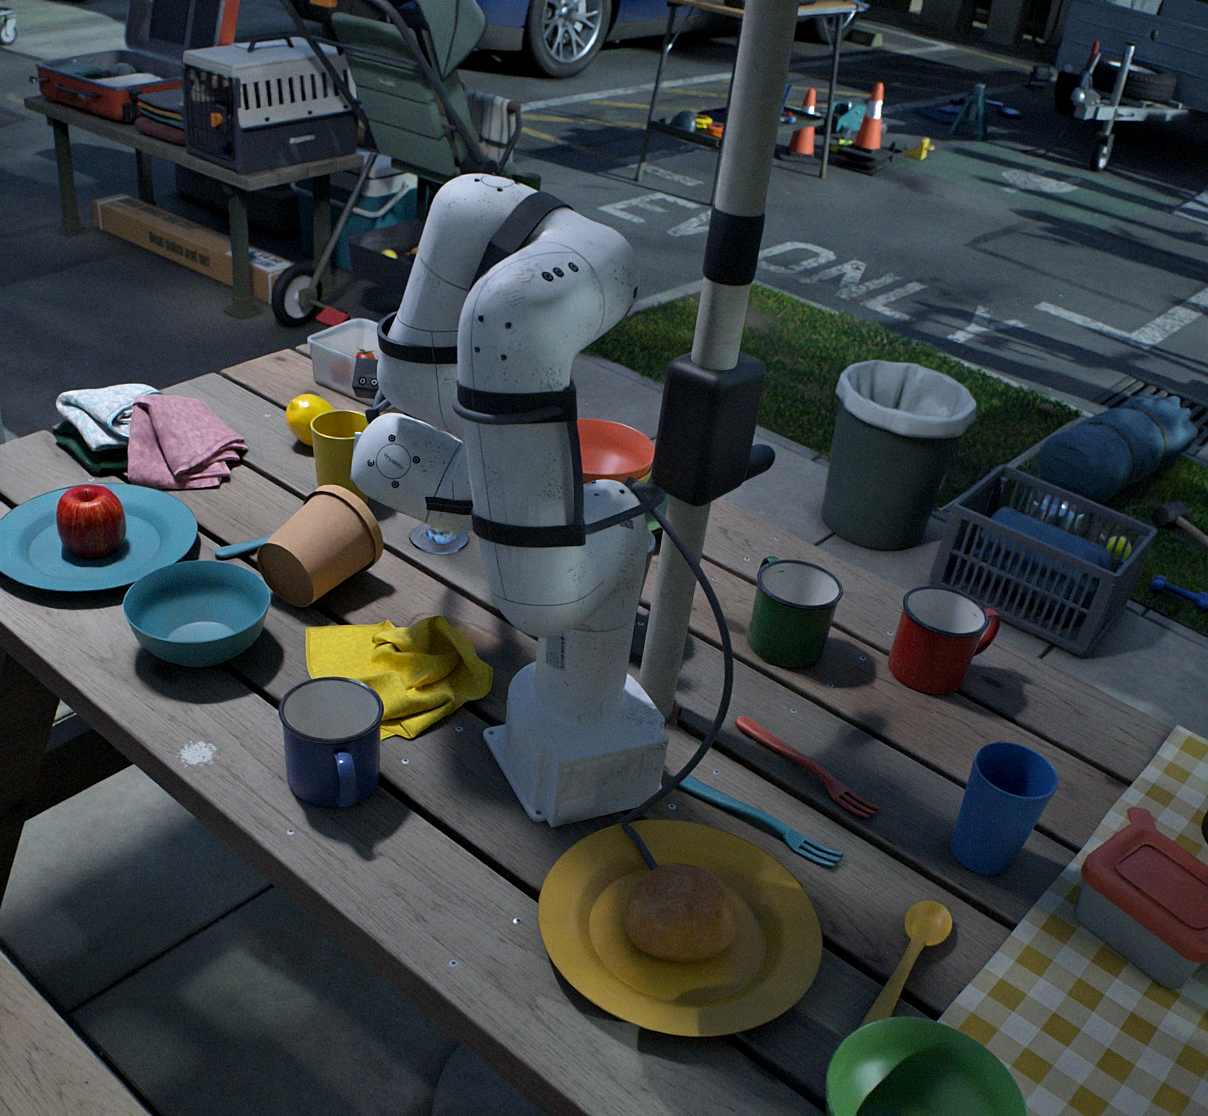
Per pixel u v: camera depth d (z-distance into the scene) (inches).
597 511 37.82
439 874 41.28
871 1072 35.42
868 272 180.45
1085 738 49.53
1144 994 39.32
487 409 32.70
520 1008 37.35
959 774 47.19
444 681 48.67
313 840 42.02
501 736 46.53
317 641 50.40
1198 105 246.84
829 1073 33.47
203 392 67.03
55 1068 47.94
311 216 163.35
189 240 158.85
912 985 39.08
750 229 36.31
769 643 51.15
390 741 46.17
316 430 57.23
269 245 169.66
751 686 50.41
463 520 41.46
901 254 188.77
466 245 34.74
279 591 52.58
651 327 155.31
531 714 43.23
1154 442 130.20
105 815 83.72
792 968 38.46
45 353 138.53
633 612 40.99
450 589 54.11
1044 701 51.23
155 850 81.65
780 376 147.53
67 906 77.36
